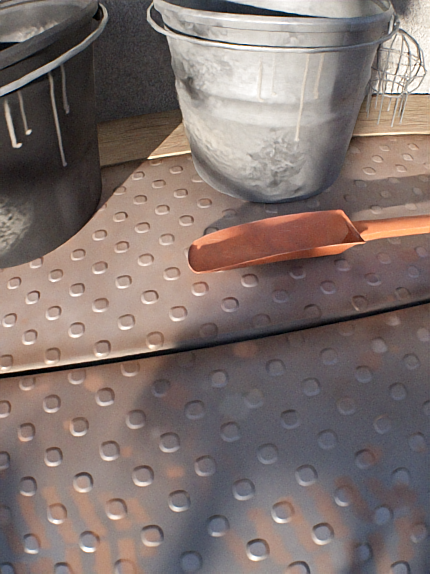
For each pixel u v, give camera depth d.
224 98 0.411
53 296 0.438
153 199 0.530
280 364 0.387
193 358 0.392
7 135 0.338
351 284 0.442
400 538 0.283
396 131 0.634
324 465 0.327
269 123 0.421
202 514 0.304
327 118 0.426
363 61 0.391
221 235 0.473
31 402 0.362
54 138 0.383
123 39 0.582
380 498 0.306
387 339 0.400
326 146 0.463
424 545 0.276
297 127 0.423
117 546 0.285
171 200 0.527
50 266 0.464
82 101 0.401
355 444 0.337
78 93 0.386
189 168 0.568
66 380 0.377
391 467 0.322
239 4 0.514
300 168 0.476
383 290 0.437
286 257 0.425
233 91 0.401
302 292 0.437
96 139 0.477
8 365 0.386
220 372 0.383
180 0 0.460
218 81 0.399
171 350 0.405
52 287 0.445
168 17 0.380
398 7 0.602
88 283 0.448
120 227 0.500
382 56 0.676
